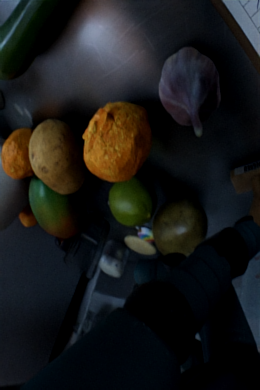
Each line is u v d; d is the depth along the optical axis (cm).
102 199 31.4
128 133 15.9
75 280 43.3
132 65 19.1
